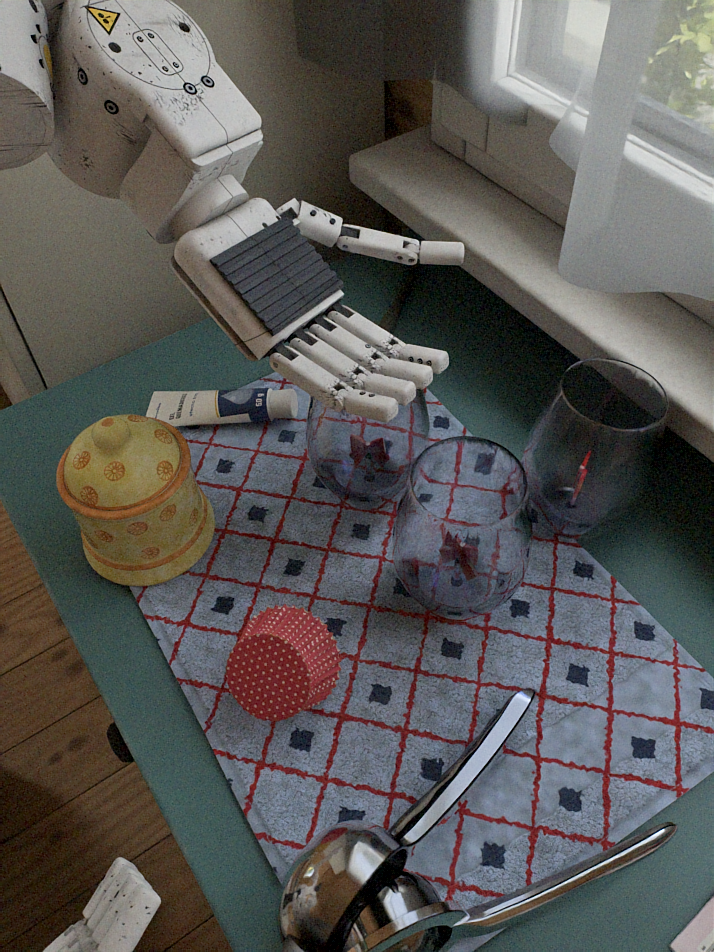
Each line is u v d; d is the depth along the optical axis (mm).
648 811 479
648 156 425
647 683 529
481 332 756
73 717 1205
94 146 475
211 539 608
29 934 1026
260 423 687
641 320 599
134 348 840
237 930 451
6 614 1320
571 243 483
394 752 507
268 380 720
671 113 407
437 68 665
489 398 702
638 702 521
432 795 459
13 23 428
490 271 656
